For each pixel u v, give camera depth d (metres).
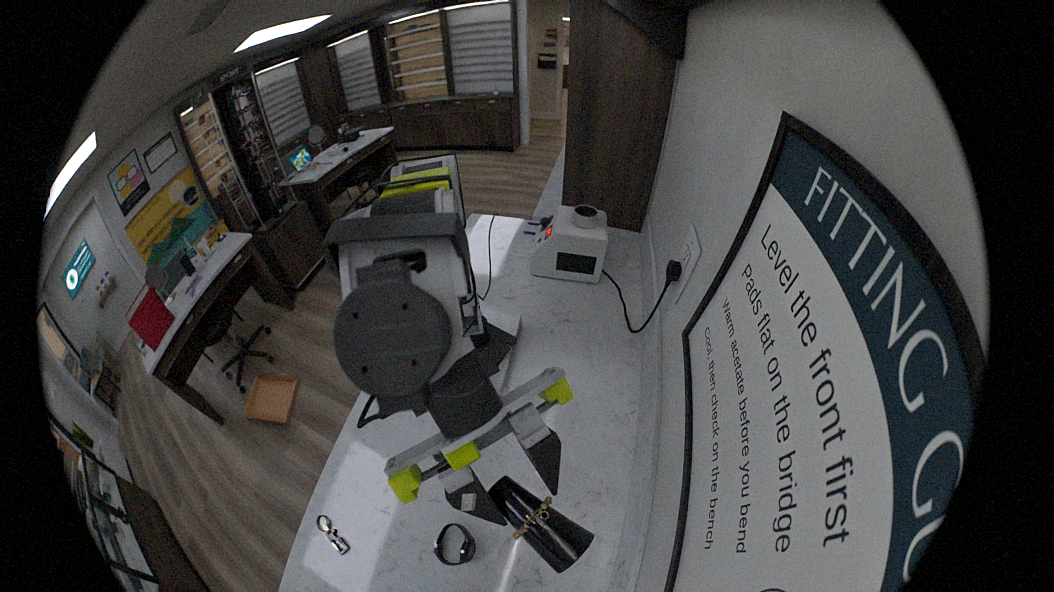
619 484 0.461
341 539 0.381
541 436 0.212
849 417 0.081
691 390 0.335
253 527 0.918
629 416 0.546
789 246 0.171
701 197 0.405
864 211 0.079
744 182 0.259
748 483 0.161
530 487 0.470
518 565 0.377
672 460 0.340
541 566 0.374
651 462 0.396
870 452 0.055
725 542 0.152
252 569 0.733
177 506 0.772
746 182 0.254
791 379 0.149
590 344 0.662
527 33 2.666
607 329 0.687
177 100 1.167
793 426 0.133
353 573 0.343
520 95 3.354
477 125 3.450
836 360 0.104
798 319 0.153
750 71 0.196
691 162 0.455
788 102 0.144
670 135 0.609
